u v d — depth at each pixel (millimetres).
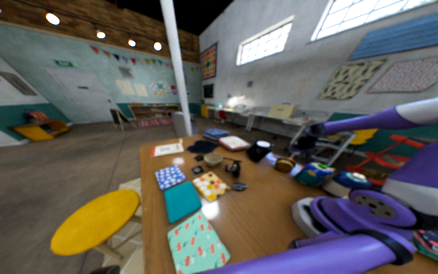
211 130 891
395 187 152
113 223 458
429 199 128
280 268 57
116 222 462
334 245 73
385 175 1107
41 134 2161
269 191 383
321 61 1784
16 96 2265
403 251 73
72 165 1424
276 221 289
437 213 128
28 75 2618
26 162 1470
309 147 360
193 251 221
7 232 715
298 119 1975
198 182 405
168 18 954
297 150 405
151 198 348
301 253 66
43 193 1007
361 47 1433
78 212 499
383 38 1295
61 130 2673
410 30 1164
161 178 421
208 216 298
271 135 2799
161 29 3371
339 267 61
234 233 261
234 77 3378
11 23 2181
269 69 2473
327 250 69
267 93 2721
